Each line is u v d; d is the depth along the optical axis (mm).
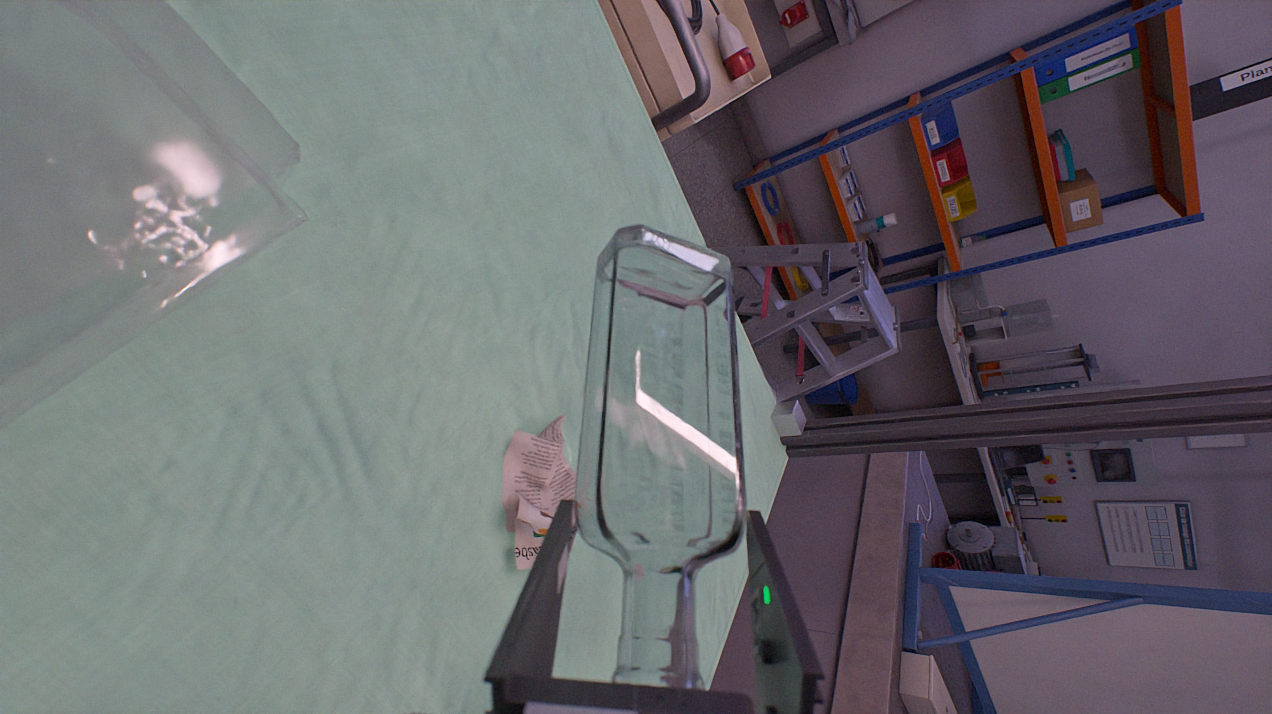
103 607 217
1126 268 2675
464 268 390
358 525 299
